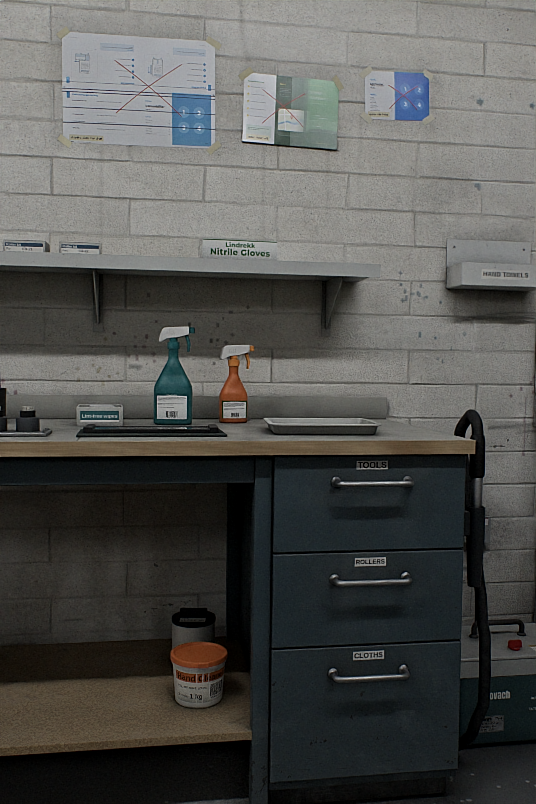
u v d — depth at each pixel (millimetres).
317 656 1737
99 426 1811
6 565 2268
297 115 2334
